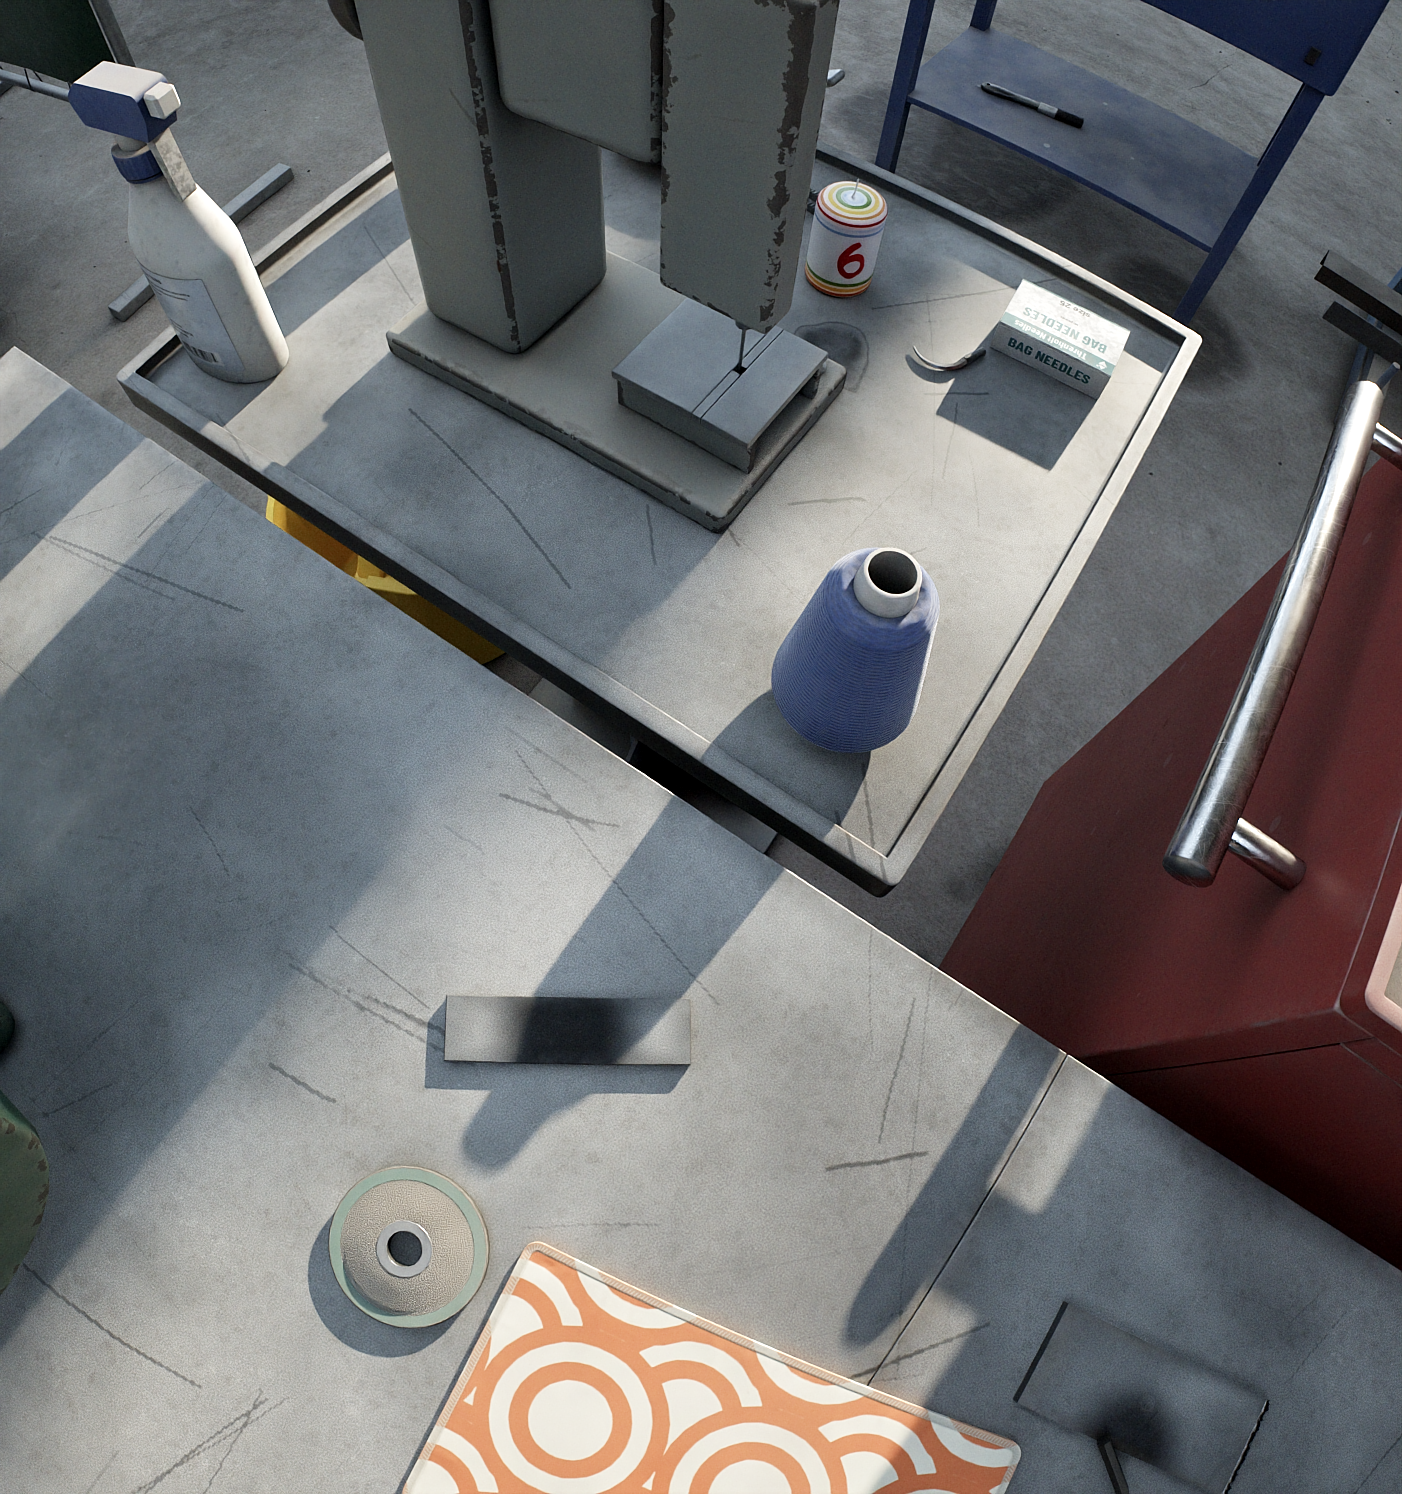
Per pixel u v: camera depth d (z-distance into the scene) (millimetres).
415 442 580
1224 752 399
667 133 367
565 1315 373
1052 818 1017
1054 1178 401
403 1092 408
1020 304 608
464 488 568
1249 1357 370
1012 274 655
